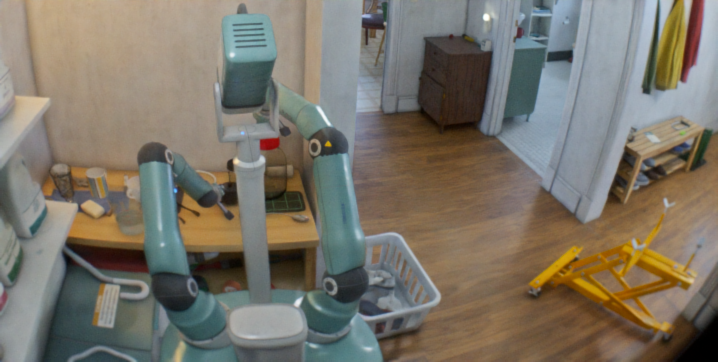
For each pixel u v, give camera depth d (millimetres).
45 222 987
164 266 799
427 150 3699
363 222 2716
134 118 1593
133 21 1514
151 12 1522
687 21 2838
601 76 2534
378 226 2673
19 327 578
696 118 3236
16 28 1312
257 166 750
